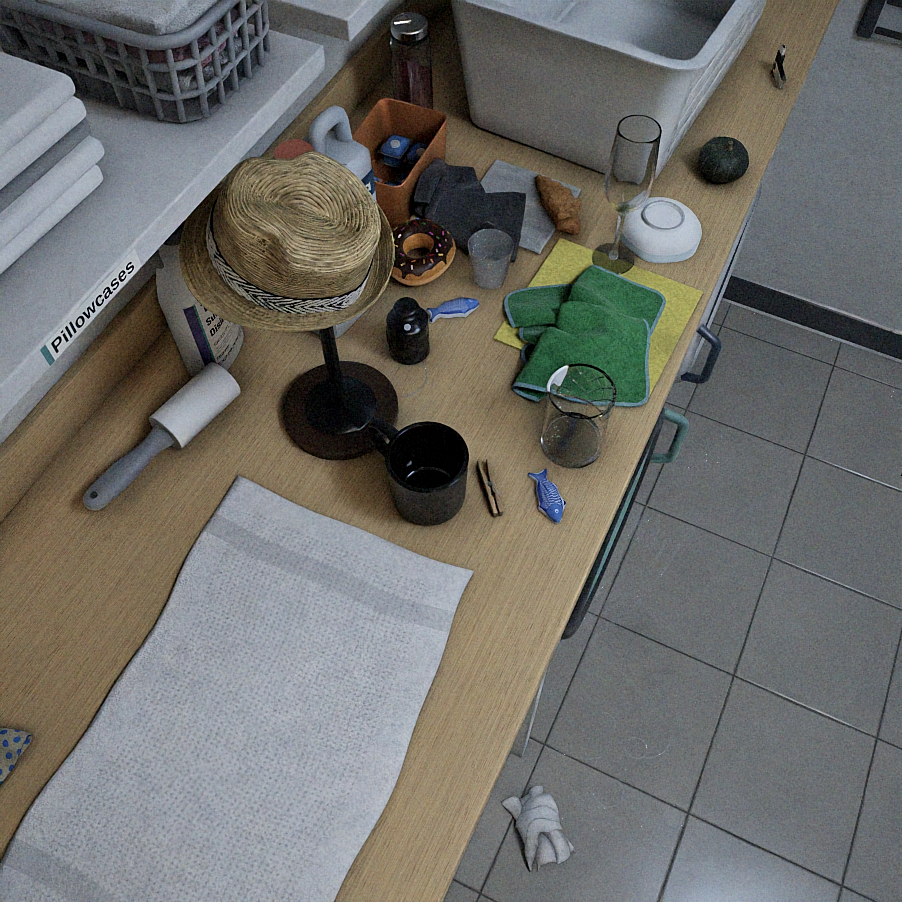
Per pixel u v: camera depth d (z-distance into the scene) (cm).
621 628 188.9
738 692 181.4
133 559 97.8
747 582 194.5
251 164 78.8
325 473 103.7
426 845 82.1
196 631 92.9
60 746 86.9
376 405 107.0
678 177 131.1
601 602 192.0
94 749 86.2
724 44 123.4
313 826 82.6
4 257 58.9
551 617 94.2
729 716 178.8
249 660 91.3
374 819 82.9
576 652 186.0
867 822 167.8
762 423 217.1
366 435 104.8
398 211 121.6
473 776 85.5
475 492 102.4
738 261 227.3
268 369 111.9
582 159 130.7
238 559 97.4
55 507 101.3
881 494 206.4
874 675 183.2
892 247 203.6
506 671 91.0
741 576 195.3
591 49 113.6
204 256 84.7
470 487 102.7
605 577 195.2
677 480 208.4
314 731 87.4
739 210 127.3
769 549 198.8
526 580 96.5
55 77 57.9
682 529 201.5
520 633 93.2
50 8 63.1
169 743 86.7
